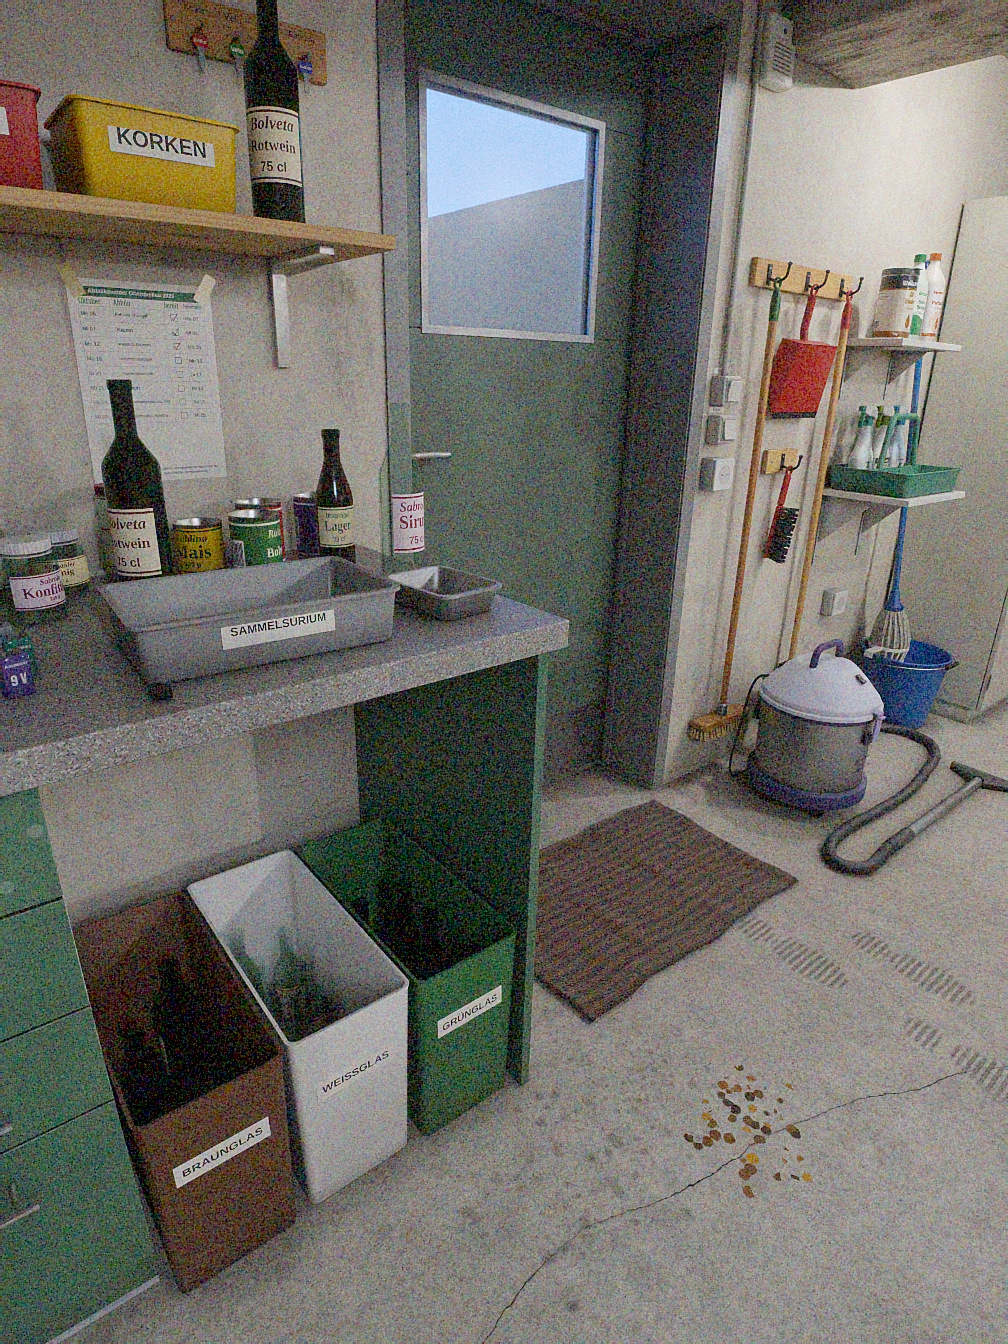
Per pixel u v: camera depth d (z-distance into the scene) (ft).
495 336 5.877
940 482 7.950
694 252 6.147
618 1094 4.509
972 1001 5.224
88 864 4.421
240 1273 3.532
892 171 7.376
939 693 9.734
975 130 8.130
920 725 9.391
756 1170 4.069
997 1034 4.951
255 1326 3.326
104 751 2.294
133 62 3.419
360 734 5.268
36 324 3.500
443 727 4.359
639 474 7.106
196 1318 3.346
